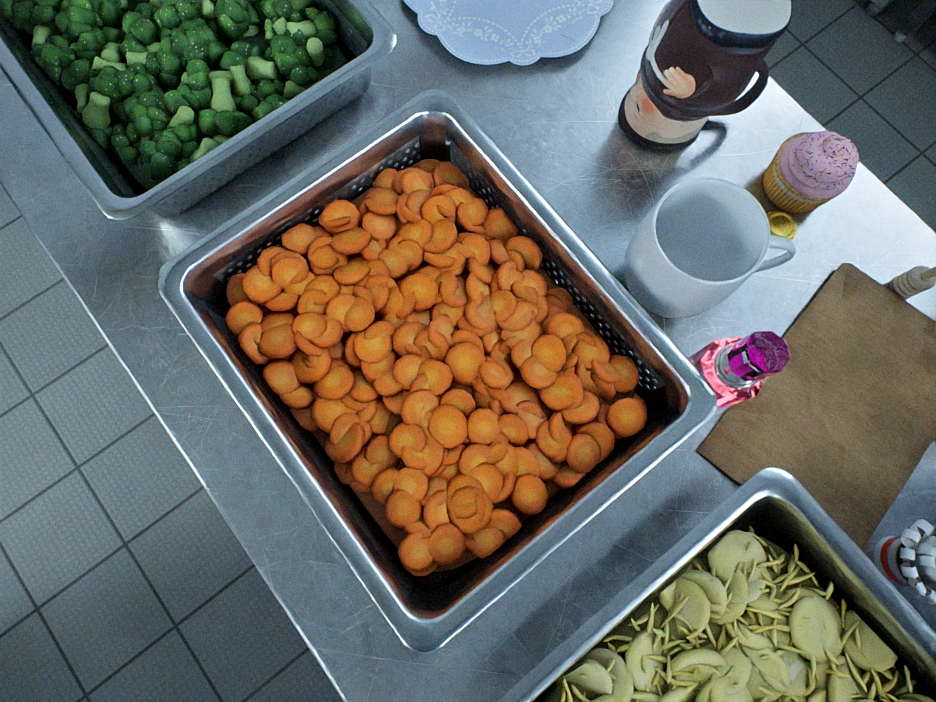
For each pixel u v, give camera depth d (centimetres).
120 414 137.1
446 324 46.0
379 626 44.9
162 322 50.6
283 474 47.6
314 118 53.0
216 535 130.7
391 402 44.6
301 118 51.7
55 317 142.6
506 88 56.1
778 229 52.1
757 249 43.2
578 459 43.6
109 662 124.7
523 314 46.0
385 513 42.7
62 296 143.9
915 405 48.2
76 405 137.6
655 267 42.7
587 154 54.5
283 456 41.5
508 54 56.2
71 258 52.0
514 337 45.7
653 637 40.9
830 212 53.1
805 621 40.9
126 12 55.9
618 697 39.7
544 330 46.2
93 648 125.4
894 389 48.4
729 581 41.1
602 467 44.3
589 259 45.1
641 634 40.7
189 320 43.8
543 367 44.9
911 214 53.1
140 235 52.5
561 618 45.1
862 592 40.4
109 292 51.2
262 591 128.0
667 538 46.5
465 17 58.0
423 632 38.8
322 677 124.0
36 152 54.4
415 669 44.2
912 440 48.1
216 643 125.6
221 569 129.0
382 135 47.7
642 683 39.9
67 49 53.3
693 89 45.7
